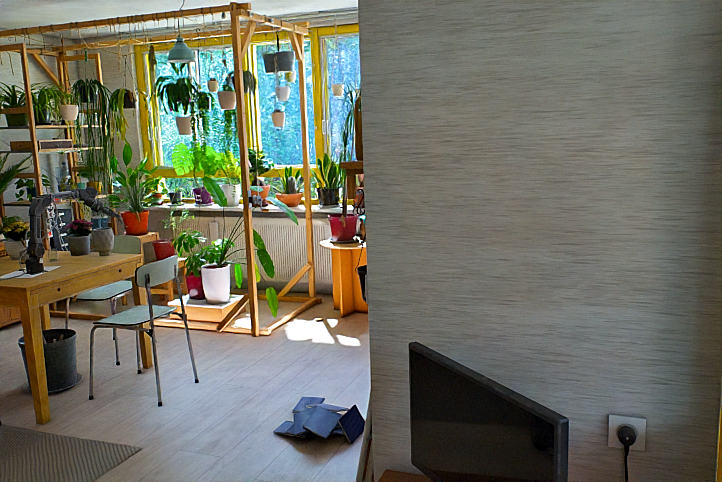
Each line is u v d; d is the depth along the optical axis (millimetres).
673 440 1475
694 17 1319
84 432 3358
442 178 1558
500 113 1485
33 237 3658
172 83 5029
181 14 4626
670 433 1474
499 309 1564
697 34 1322
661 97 1364
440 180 1560
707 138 1348
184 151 6187
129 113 6473
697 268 1396
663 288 1427
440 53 1509
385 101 1574
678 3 1324
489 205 1529
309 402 3606
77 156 6463
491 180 1518
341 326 5018
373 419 1736
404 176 1590
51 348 3838
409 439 1708
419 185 1581
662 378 1460
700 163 1360
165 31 6045
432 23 1503
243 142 4585
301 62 5416
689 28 1325
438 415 1494
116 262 3943
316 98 5799
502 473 1301
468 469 1408
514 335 1562
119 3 4894
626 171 1413
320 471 2893
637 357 1471
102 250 4121
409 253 1620
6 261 4079
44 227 5463
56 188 6397
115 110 5230
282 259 6000
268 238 6013
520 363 1569
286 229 5931
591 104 1414
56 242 5619
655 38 1350
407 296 1641
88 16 5371
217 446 3158
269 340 4740
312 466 2939
